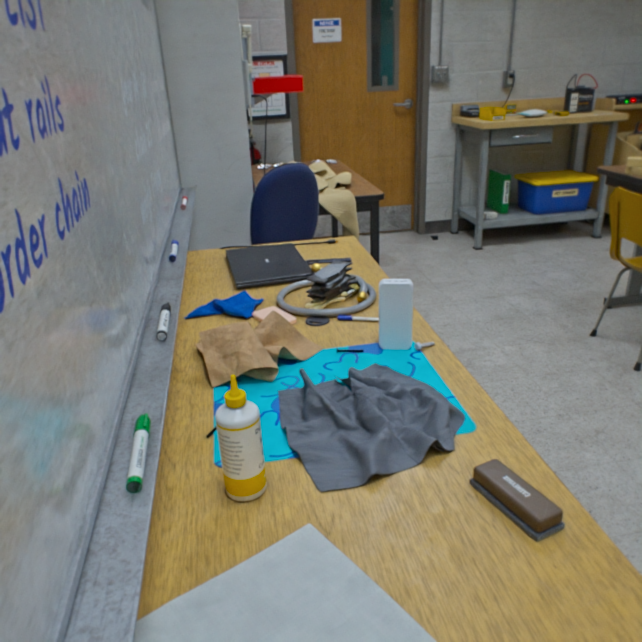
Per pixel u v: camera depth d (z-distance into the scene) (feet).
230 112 7.432
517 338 9.493
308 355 3.963
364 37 13.580
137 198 3.728
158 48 6.433
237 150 7.633
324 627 2.061
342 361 3.891
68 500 1.738
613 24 14.095
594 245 13.855
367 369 3.760
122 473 2.165
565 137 15.032
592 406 7.580
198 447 3.082
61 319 1.864
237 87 7.329
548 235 14.782
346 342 4.162
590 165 15.028
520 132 12.949
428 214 15.228
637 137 13.693
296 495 2.705
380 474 2.783
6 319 1.426
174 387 3.677
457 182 14.755
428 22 13.336
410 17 13.578
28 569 1.392
